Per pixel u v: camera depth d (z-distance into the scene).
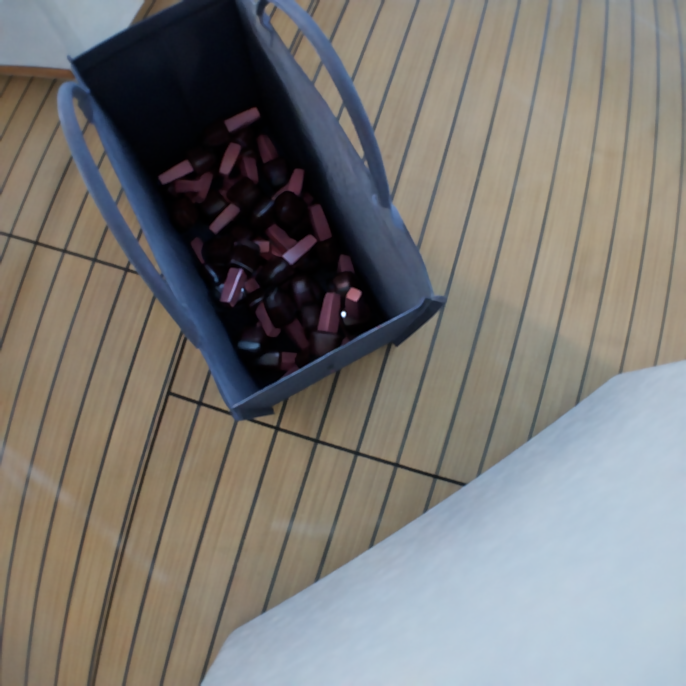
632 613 0.248
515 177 0.855
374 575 0.626
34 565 0.788
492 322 0.829
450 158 0.858
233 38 0.633
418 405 0.816
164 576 0.788
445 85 0.873
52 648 0.772
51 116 0.872
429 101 0.870
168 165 0.821
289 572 0.790
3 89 0.882
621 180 0.856
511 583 0.385
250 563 0.791
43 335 0.829
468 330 0.828
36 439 0.811
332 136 0.535
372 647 0.424
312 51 0.881
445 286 0.835
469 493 0.719
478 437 0.811
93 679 0.771
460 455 0.808
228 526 0.797
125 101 0.637
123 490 0.803
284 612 0.696
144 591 0.786
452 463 0.807
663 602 0.236
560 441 0.666
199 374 0.822
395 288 0.628
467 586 0.432
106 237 0.845
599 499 0.422
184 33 0.582
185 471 0.806
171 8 0.534
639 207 0.851
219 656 0.655
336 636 0.498
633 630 0.233
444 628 0.381
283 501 0.801
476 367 0.822
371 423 0.814
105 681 0.767
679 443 0.406
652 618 0.231
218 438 0.811
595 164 0.859
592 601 0.288
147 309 0.832
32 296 0.836
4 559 0.788
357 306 0.687
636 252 0.842
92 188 0.376
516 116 0.867
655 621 0.226
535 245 0.843
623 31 0.893
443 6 0.893
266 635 0.635
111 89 0.604
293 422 0.814
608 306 0.832
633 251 0.842
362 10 0.891
